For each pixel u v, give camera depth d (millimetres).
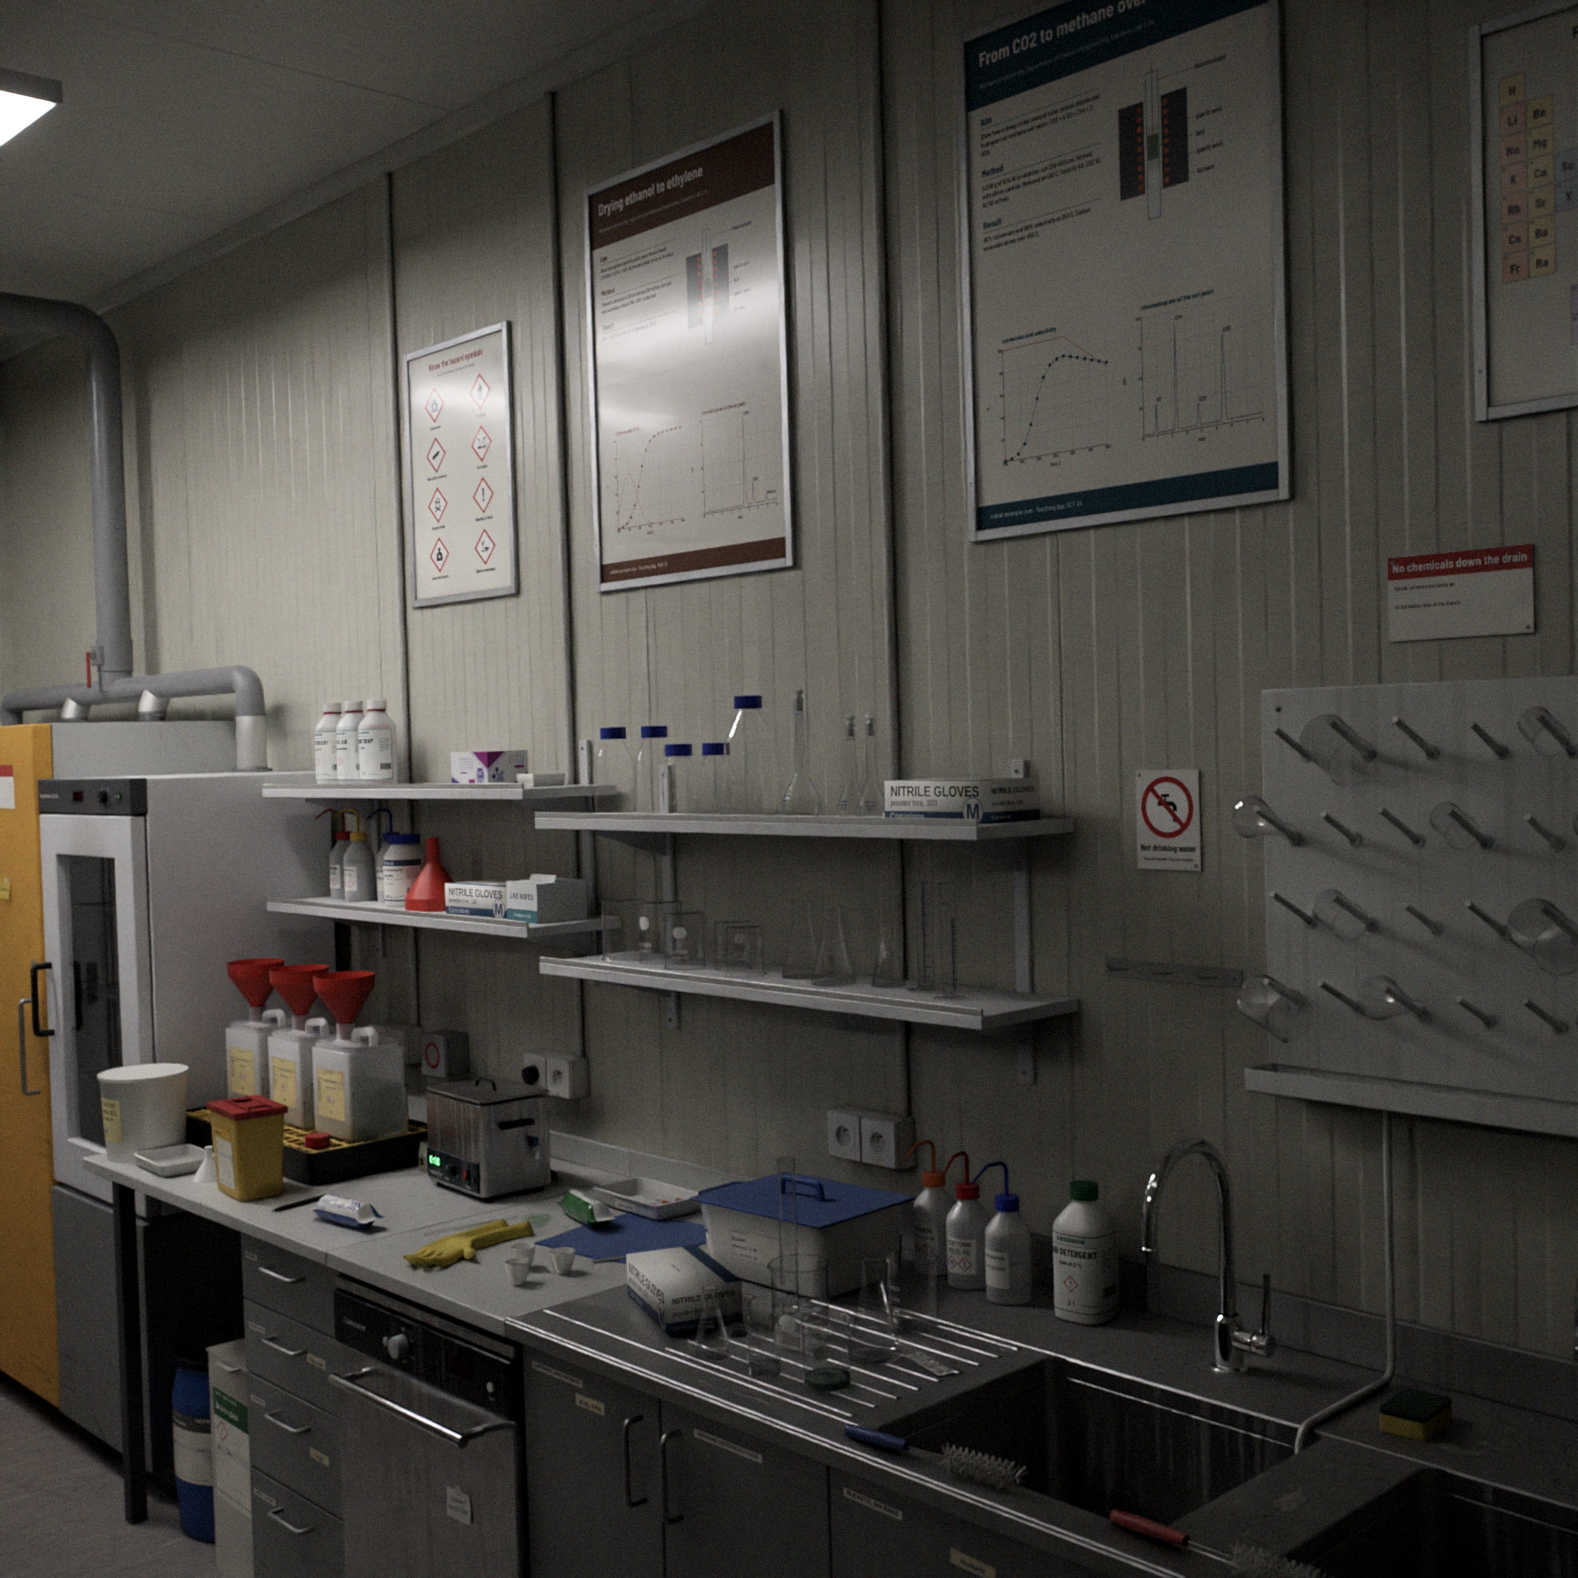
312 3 3546
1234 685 2727
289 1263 3533
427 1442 3141
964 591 3118
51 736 4792
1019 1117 3074
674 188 3639
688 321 3624
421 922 3988
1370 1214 2595
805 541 3406
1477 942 2444
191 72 3885
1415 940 2511
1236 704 2725
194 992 4432
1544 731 2365
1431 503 2483
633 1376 2673
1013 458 3019
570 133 3897
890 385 3228
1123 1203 2919
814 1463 2431
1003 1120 3101
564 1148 4035
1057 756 2982
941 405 3140
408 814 4477
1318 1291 2662
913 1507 2296
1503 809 2410
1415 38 2473
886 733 3270
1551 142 2337
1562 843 2349
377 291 4513
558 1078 3995
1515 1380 2426
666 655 3726
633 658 3808
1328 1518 2104
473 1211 3617
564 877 4024
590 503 3897
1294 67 2611
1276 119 2622
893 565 3231
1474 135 2405
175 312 5368
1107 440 2875
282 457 4914
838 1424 2435
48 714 6234
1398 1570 2198
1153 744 2840
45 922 4751
